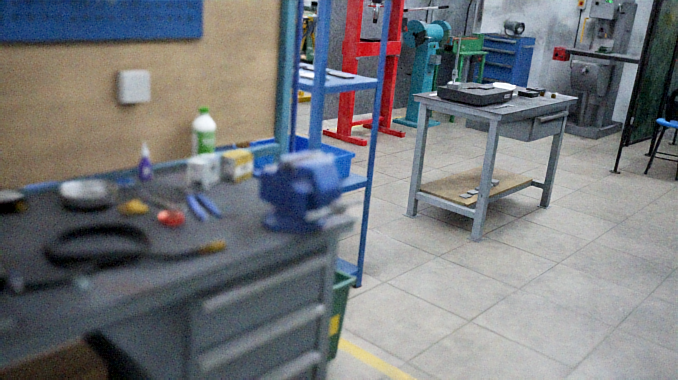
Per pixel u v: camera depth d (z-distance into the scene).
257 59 2.356
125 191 1.870
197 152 2.088
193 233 1.625
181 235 1.607
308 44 9.651
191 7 1.995
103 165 1.941
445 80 7.588
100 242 1.529
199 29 2.039
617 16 6.850
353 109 6.446
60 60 1.754
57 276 1.353
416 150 4.079
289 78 2.448
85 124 1.861
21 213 1.654
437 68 7.160
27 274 1.351
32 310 1.219
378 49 5.884
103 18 1.791
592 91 6.989
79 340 1.750
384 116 6.410
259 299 1.662
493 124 3.685
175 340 1.555
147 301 1.343
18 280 1.273
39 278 1.339
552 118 4.169
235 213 1.779
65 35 1.724
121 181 1.913
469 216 3.917
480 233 3.904
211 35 2.173
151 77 1.981
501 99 3.903
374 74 6.543
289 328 1.735
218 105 2.279
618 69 7.205
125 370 1.764
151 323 1.617
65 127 1.818
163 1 1.916
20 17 1.627
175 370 1.583
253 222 1.728
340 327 2.457
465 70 7.867
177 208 1.762
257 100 2.412
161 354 1.614
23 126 1.729
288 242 1.621
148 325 1.630
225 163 2.011
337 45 6.004
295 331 1.816
